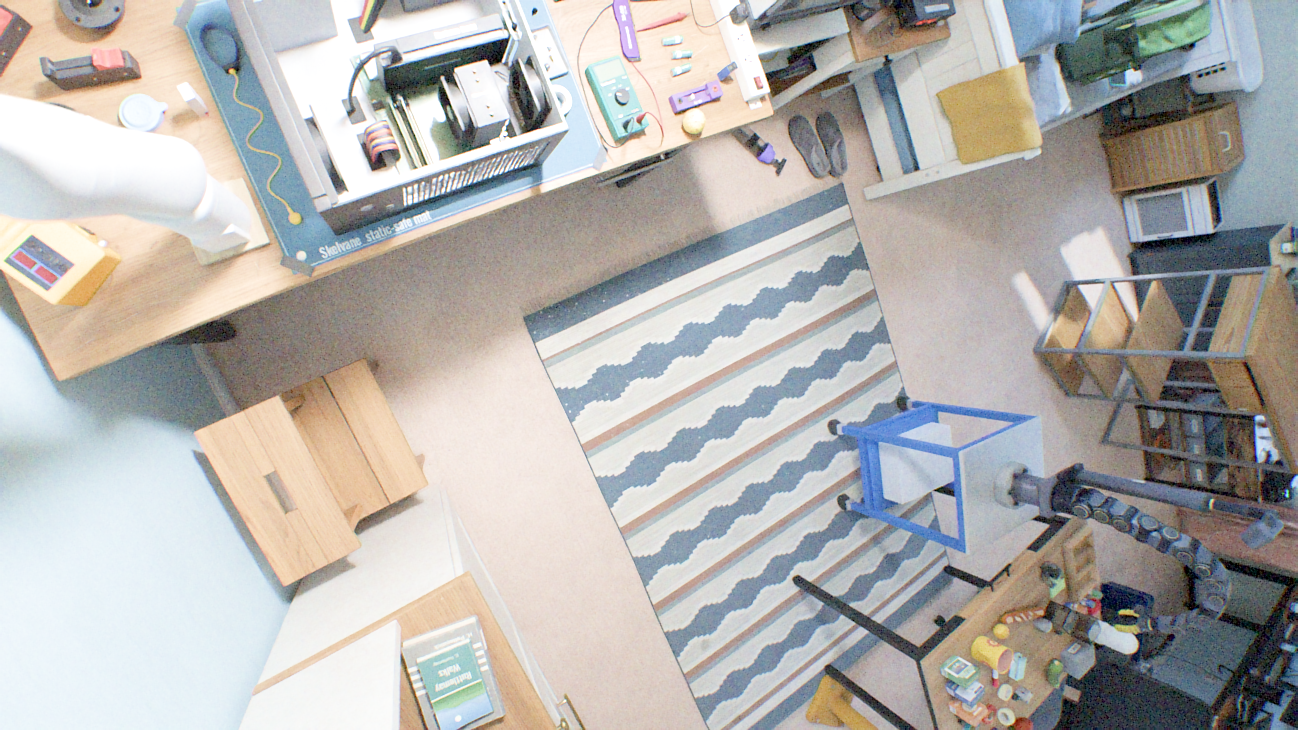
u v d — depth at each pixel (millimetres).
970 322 2739
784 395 2300
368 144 881
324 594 1250
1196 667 3624
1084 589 1977
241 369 1550
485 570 1709
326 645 1006
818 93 2292
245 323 1548
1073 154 3037
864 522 2521
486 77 842
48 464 715
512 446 1877
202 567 1003
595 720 2055
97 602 690
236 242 829
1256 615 3653
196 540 1028
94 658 636
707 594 2210
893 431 2259
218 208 704
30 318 751
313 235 904
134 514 869
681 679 2193
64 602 631
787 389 2304
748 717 2333
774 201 2232
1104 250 3210
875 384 2496
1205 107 2886
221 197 711
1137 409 3477
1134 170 3066
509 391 1863
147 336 818
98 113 770
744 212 2181
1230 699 2832
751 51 1177
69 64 717
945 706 1725
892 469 2180
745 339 2209
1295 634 3168
